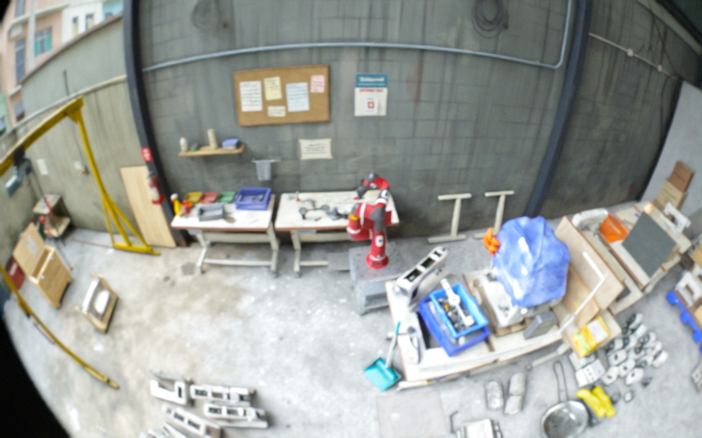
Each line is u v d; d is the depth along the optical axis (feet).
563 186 12.813
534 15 8.217
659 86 10.995
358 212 6.723
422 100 9.205
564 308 6.159
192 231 7.786
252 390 5.397
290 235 10.967
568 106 9.847
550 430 4.479
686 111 10.765
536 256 5.008
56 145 5.521
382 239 7.805
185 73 6.888
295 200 9.531
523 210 12.965
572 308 5.884
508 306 5.385
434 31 8.079
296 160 9.380
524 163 11.458
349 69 8.221
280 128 8.687
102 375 2.791
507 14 8.096
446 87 9.122
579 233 6.374
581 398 5.293
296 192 10.011
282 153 9.138
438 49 8.278
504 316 5.580
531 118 10.378
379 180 7.863
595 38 8.976
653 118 12.122
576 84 9.397
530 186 12.238
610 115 11.197
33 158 4.718
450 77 8.965
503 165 11.265
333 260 10.062
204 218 7.902
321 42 7.611
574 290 5.925
